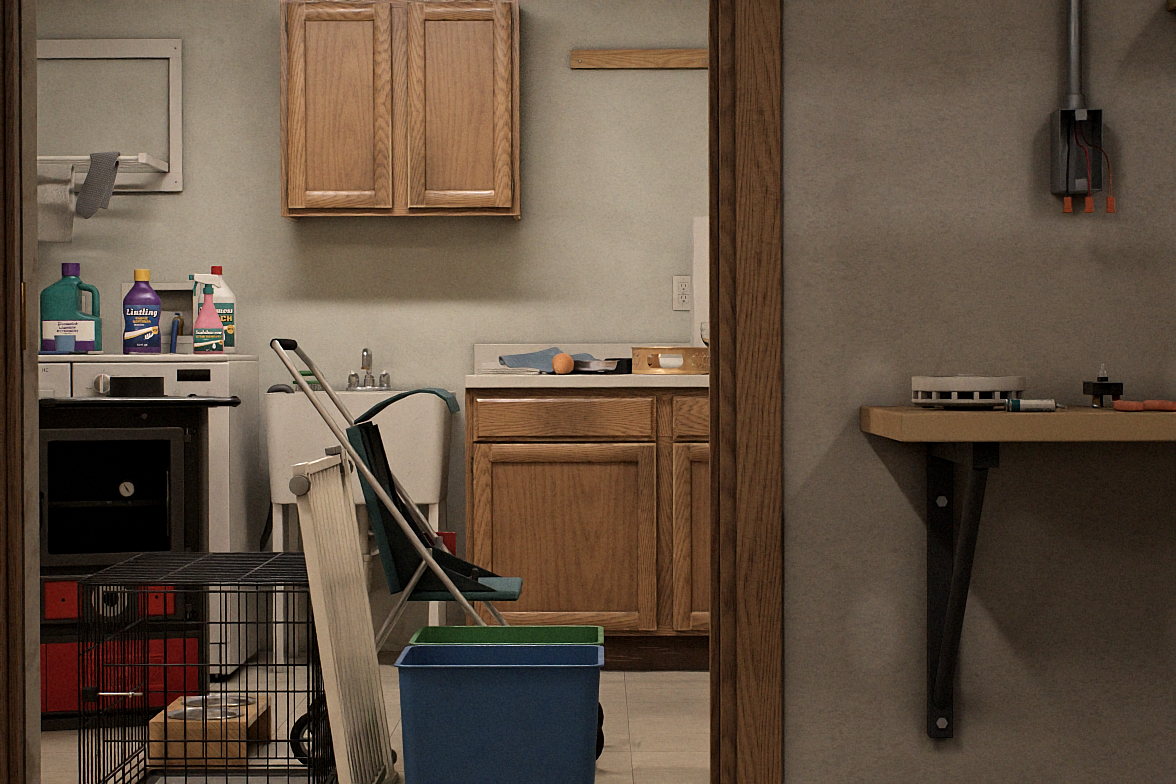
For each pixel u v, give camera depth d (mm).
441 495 8067
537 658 5471
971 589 3317
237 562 5702
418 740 5127
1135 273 3309
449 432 8316
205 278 8018
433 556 6467
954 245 3310
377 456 6234
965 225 3310
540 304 8584
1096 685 3318
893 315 3312
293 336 8591
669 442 7978
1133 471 3313
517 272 8583
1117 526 3315
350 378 8491
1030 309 3311
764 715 3309
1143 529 3314
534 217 8579
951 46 3307
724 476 3317
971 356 3312
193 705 6344
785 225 3312
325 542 5383
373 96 8256
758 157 3299
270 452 7988
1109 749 3319
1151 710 3318
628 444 7958
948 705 3289
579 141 8574
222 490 7749
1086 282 3310
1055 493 3314
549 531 7971
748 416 3304
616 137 8573
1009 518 3315
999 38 3306
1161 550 3315
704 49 8548
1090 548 3315
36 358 3493
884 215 3311
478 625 6055
